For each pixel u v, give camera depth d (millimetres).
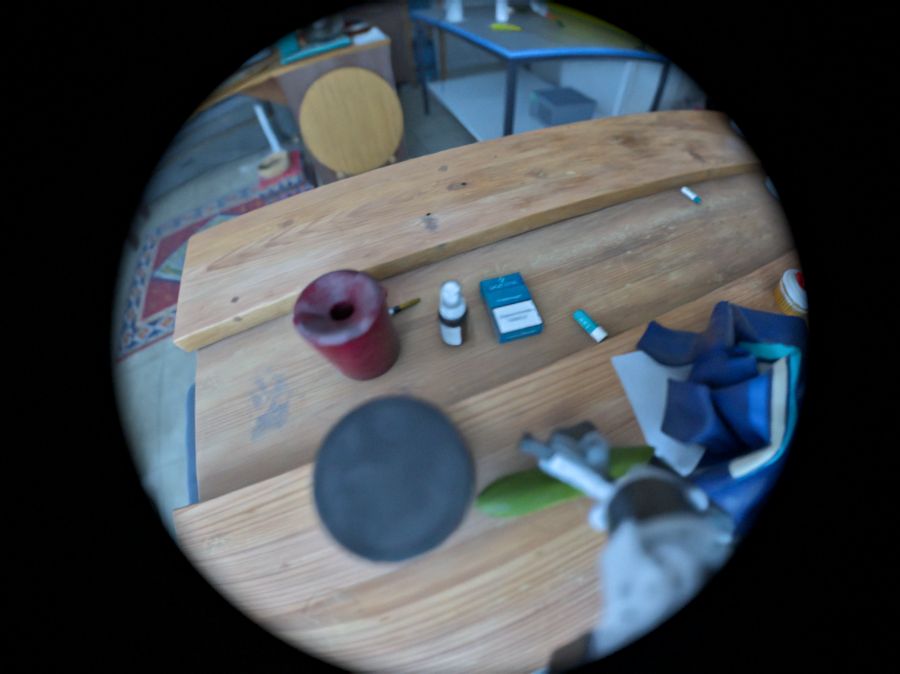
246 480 312
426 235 438
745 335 272
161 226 1906
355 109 1376
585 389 313
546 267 443
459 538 252
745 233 470
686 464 269
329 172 1625
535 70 2571
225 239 465
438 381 362
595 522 183
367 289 301
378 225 454
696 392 247
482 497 238
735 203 513
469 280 437
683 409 261
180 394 1238
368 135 1488
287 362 385
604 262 443
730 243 458
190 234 1805
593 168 509
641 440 284
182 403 1216
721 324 259
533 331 377
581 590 225
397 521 160
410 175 517
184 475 1059
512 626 215
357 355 302
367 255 424
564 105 1626
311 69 1183
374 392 359
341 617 221
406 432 185
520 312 378
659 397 303
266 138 2177
